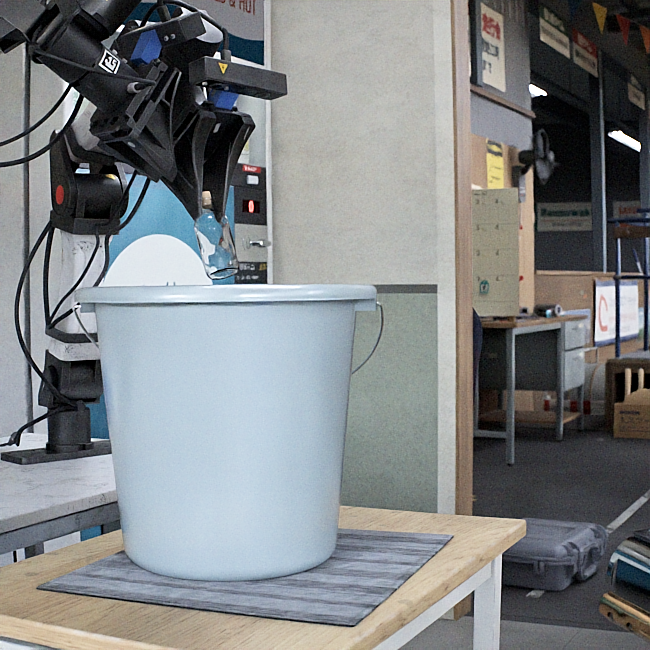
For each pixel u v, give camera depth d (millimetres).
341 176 3114
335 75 3105
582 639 2817
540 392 7944
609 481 5088
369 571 1050
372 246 3083
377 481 3115
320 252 3157
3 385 2473
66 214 1484
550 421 6427
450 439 3009
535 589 3315
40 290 2406
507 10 7232
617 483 5031
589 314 9123
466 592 1173
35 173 2397
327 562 1086
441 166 2976
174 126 1272
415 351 3042
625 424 6491
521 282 7508
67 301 1535
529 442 6391
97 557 1109
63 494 1303
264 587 996
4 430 2480
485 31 6802
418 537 1191
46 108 2374
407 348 3052
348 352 1058
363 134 3076
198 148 1255
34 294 2414
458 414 2992
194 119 1241
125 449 1025
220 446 983
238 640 848
